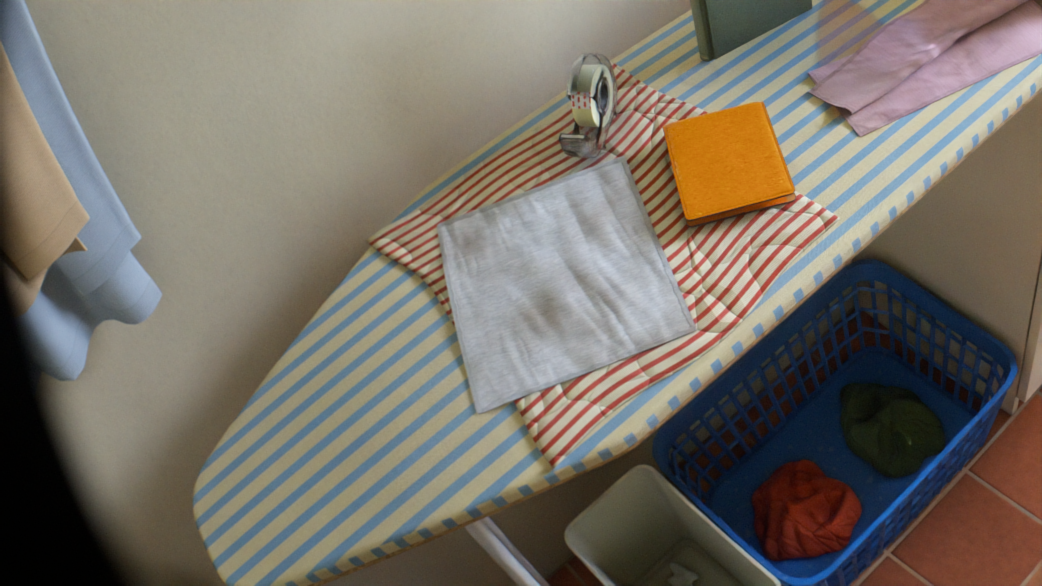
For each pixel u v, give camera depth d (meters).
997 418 1.531
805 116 0.811
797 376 1.458
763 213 0.723
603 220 0.702
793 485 1.357
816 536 1.302
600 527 1.091
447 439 0.538
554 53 0.854
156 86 0.475
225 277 0.584
